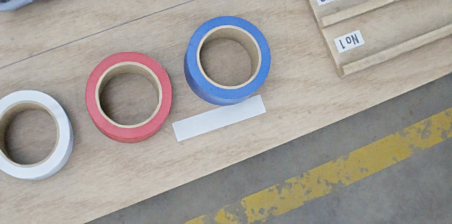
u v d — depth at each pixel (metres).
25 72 0.792
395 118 1.701
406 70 0.865
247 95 0.776
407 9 0.867
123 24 0.820
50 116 0.788
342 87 0.847
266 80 0.834
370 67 0.858
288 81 0.838
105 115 0.748
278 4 0.854
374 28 0.855
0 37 0.795
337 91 0.845
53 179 0.776
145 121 0.753
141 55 0.766
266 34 0.844
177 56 0.823
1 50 0.792
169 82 0.765
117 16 0.820
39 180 0.774
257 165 1.628
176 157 0.802
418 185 1.680
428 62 0.872
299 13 0.856
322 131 1.666
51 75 0.796
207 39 0.809
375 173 1.668
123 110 0.802
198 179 1.602
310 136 1.659
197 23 0.834
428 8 0.872
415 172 1.685
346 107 0.844
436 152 1.703
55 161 0.731
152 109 0.807
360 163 1.666
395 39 0.857
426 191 1.681
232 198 1.606
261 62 0.785
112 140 0.794
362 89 0.851
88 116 0.795
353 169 1.661
